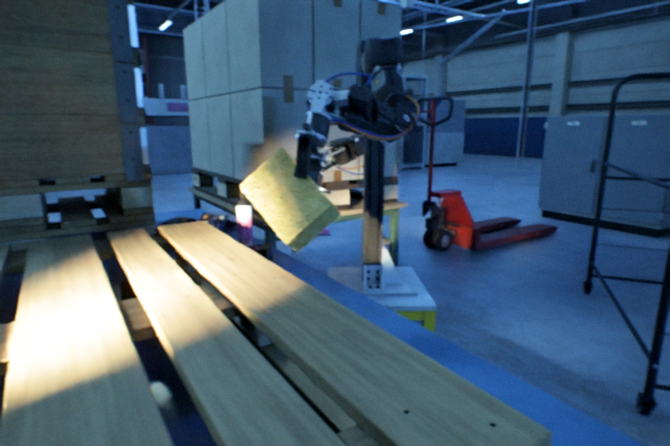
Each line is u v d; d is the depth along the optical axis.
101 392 0.497
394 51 1.088
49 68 1.288
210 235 1.214
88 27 1.323
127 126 1.430
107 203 1.718
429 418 0.453
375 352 0.585
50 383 0.514
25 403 0.477
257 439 0.422
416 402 0.479
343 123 0.933
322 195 0.826
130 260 0.987
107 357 0.572
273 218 0.836
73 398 0.486
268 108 1.873
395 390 0.501
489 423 0.445
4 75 1.233
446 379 0.523
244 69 1.968
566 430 0.642
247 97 1.978
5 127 1.256
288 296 0.778
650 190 3.839
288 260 1.457
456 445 0.415
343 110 0.953
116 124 1.413
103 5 1.334
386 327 0.971
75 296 0.778
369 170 1.333
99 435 0.428
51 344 0.606
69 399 0.484
